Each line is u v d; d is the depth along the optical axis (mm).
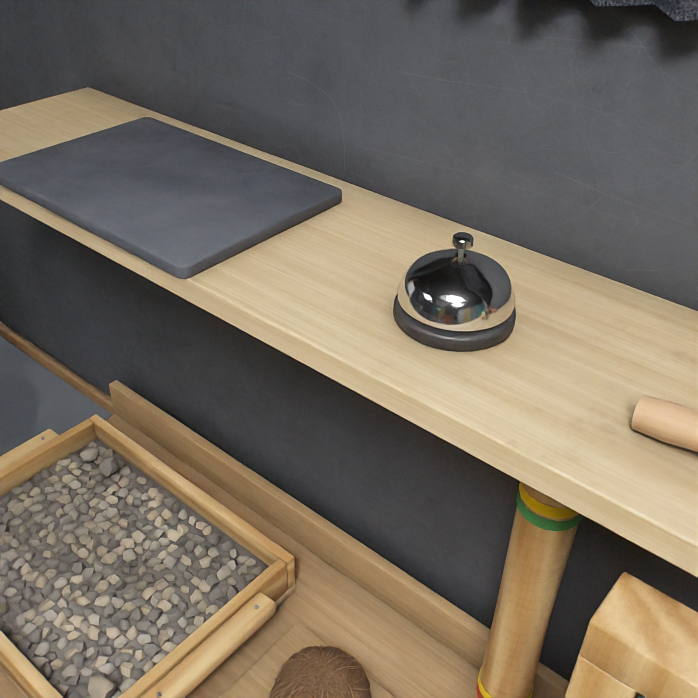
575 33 547
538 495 631
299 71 728
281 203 681
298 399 963
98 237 659
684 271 571
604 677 488
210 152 770
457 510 858
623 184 573
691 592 697
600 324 560
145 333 1144
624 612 480
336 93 711
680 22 501
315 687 808
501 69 595
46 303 1323
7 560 975
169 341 1108
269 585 933
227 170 736
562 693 826
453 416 475
